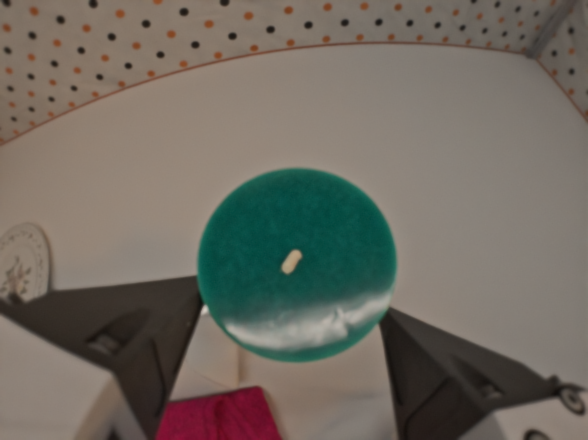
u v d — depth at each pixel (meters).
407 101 0.366
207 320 0.218
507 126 0.342
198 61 0.419
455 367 0.053
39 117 0.407
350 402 0.216
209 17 0.345
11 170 0.381
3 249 0.291
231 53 0.419
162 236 0.300
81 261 0.292
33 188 0.352
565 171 0.302
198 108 0.382
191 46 0.387
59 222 0.319
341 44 0.432
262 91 0.387
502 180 0.302
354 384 0.224
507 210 0.284
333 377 0.228
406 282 0.261
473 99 0.367
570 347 0.201
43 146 0.394
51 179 0.355
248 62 0.423
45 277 0.267
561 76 0.378
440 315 0.243
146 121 0.382
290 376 0.232
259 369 0.236
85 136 0.387
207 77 0.414
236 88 0.395
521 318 0.228
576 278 0.234
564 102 0.370
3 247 0.292
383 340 0.086
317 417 0.212
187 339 0.073
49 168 0.367
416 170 0.315
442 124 0.345
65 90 0.379
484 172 0.309
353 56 0.416
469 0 0.333
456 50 0.429
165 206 0.316
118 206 0.321
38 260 0.281
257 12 0.353
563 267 0.243
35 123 0.416
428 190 0.303
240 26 0.372
